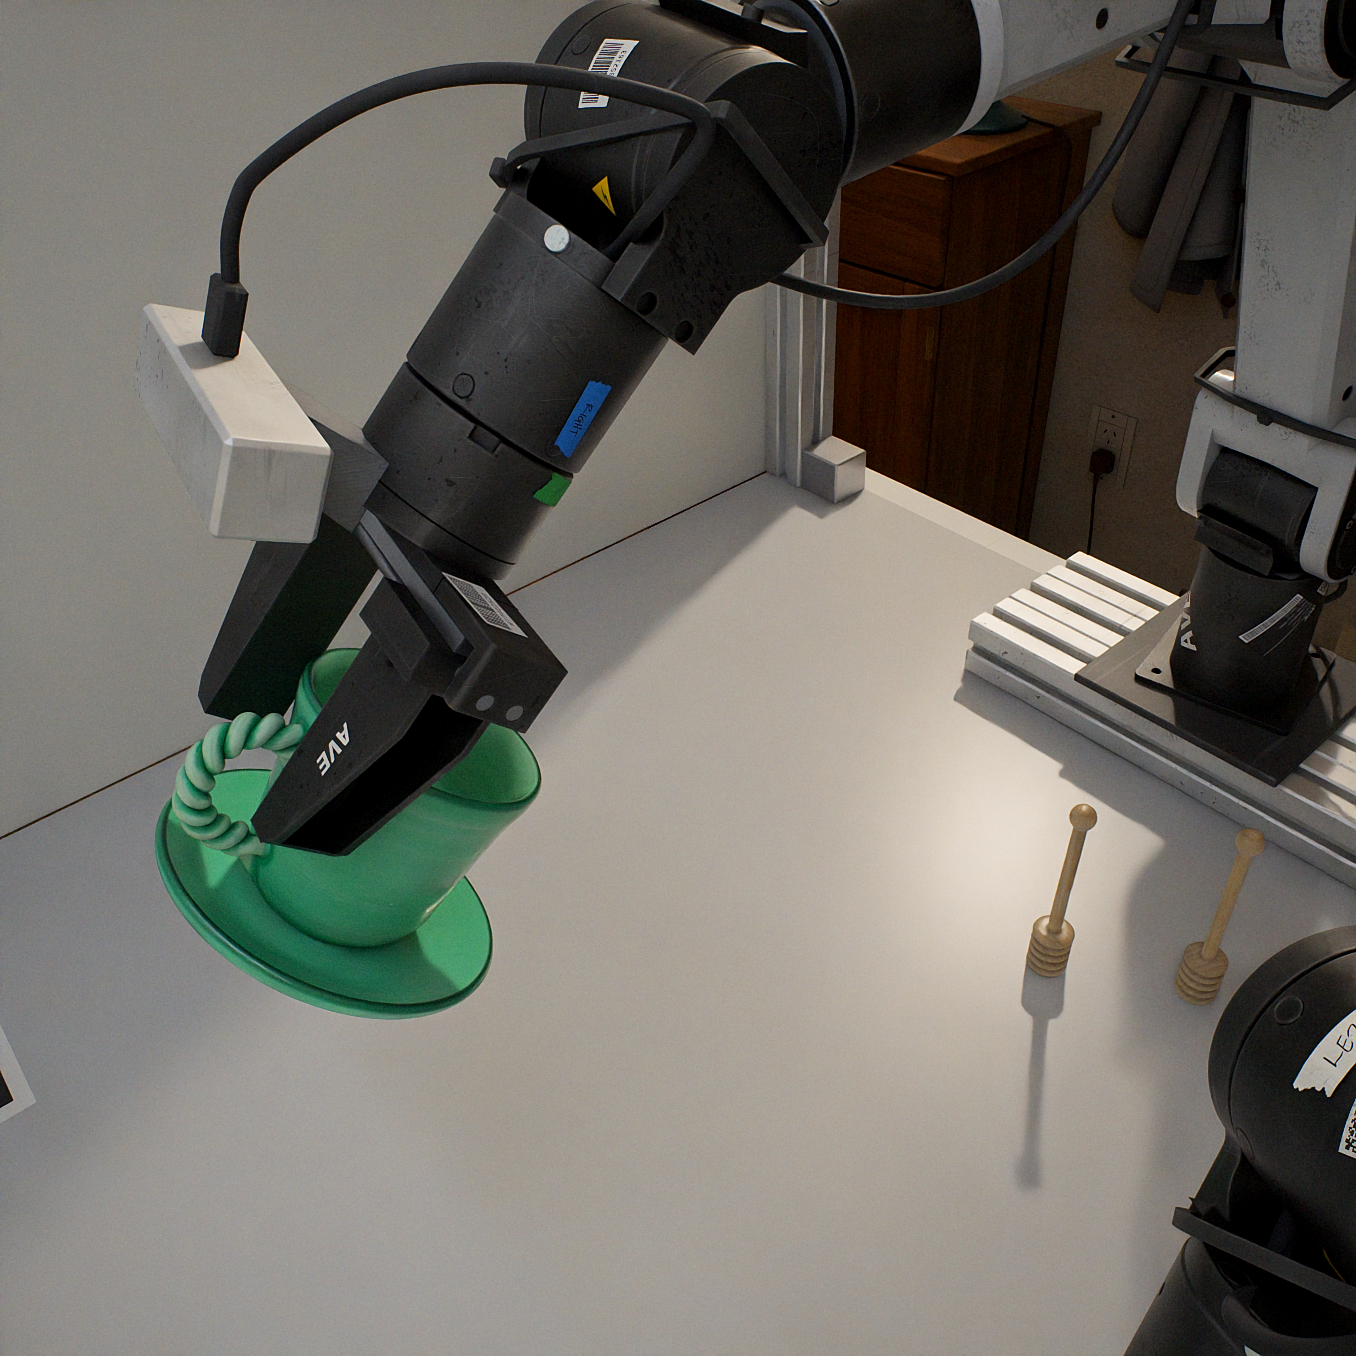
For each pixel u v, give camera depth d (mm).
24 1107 562
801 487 990
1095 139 1606
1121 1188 509
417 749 335
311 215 659
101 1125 553
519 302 305
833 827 684
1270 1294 214
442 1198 519
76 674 691
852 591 868
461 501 319
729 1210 509
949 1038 571
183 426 284
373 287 703
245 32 594
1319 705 678
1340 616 1653
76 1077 574
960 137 1485
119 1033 594
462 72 254
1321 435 555
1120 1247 489
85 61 554
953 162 1407
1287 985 229
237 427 264
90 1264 501
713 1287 484
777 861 666
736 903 643
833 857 666
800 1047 571
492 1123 547
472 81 255
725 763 730
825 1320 472
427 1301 484
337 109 262
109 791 735
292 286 670
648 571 901
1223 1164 242
